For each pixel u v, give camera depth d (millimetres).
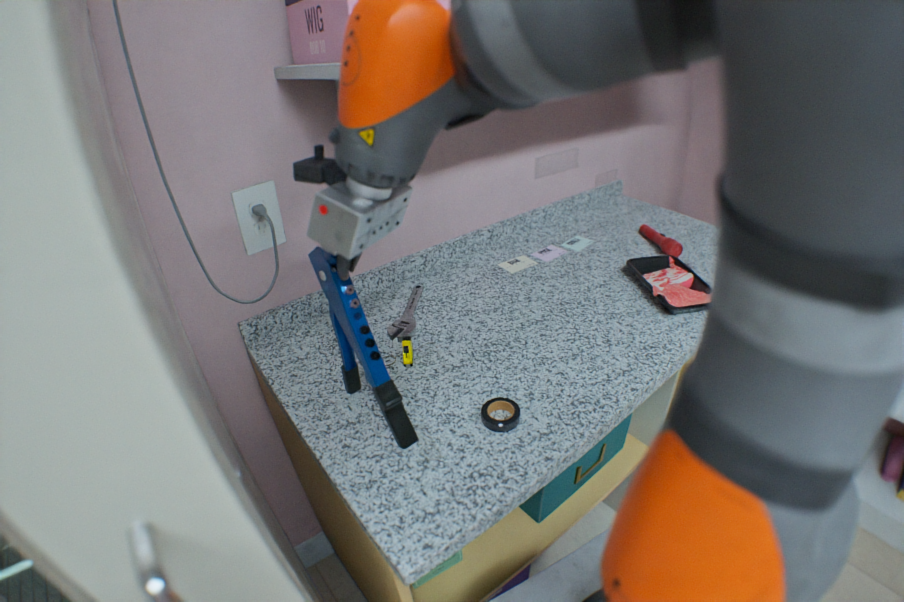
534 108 1145
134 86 541
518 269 1096
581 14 238
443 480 607
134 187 660
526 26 256
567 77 282
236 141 741
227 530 266
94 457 194
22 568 238
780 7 126
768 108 156
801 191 165
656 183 1687
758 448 216
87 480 195
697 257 1113
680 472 258
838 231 161
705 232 1242
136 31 565
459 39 301
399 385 776
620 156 1466
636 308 933
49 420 173
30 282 151
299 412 728
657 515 265
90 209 159
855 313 173
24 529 177
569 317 919
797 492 205
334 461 641
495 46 282
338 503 663
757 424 220
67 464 185
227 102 703
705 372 258
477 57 299
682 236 1222
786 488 207
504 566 853
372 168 466
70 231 156
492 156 1123
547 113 1181
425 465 631
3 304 146
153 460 217
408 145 458
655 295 916
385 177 481
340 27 548
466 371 799
